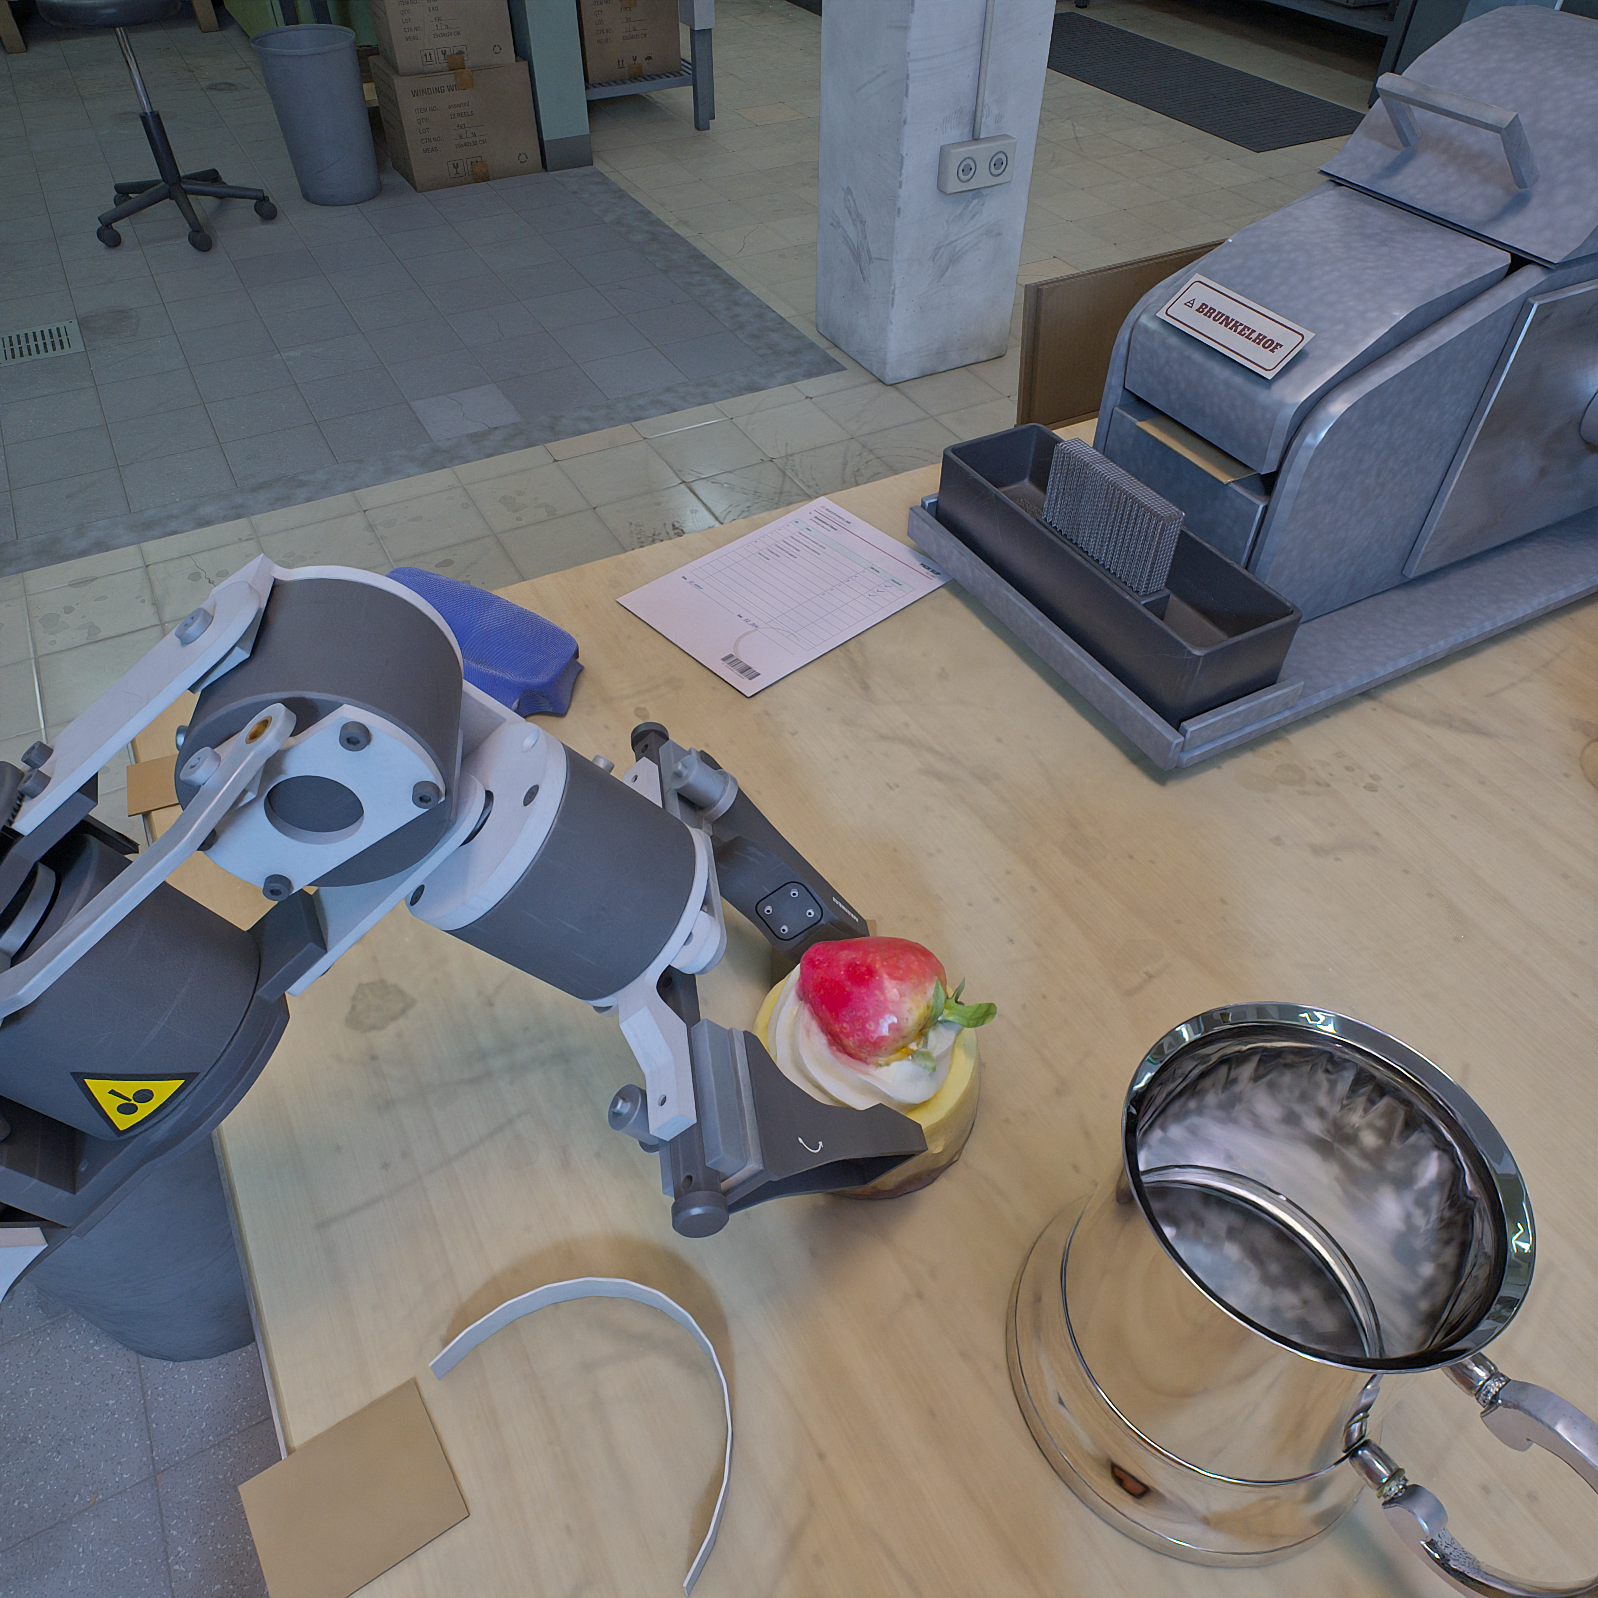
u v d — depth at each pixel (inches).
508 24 131.38
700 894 11.95
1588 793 20.14
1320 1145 12.41
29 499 90.40
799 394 103.48
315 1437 12.92
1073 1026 16.74
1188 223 133.06
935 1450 12.88
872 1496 12.56
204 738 9.31
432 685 10.30
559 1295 13.83
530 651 21.12
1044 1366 12.80
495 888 10.64
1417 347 18.54
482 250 125.78
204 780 8.73
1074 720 21.35
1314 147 152.27
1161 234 130.66
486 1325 13.46
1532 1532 12.38
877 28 88.06
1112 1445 12.05
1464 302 18.96
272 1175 15.06
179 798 9.68
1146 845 19.20
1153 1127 12.49
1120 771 20.42
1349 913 18.24
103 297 116.54
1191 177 143.84
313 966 10.88
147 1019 9.89
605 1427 13.01
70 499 90.45
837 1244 14.49
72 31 187.50
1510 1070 16.30
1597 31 19.98
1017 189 97.80
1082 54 182.41
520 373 105.84
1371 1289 12.53
